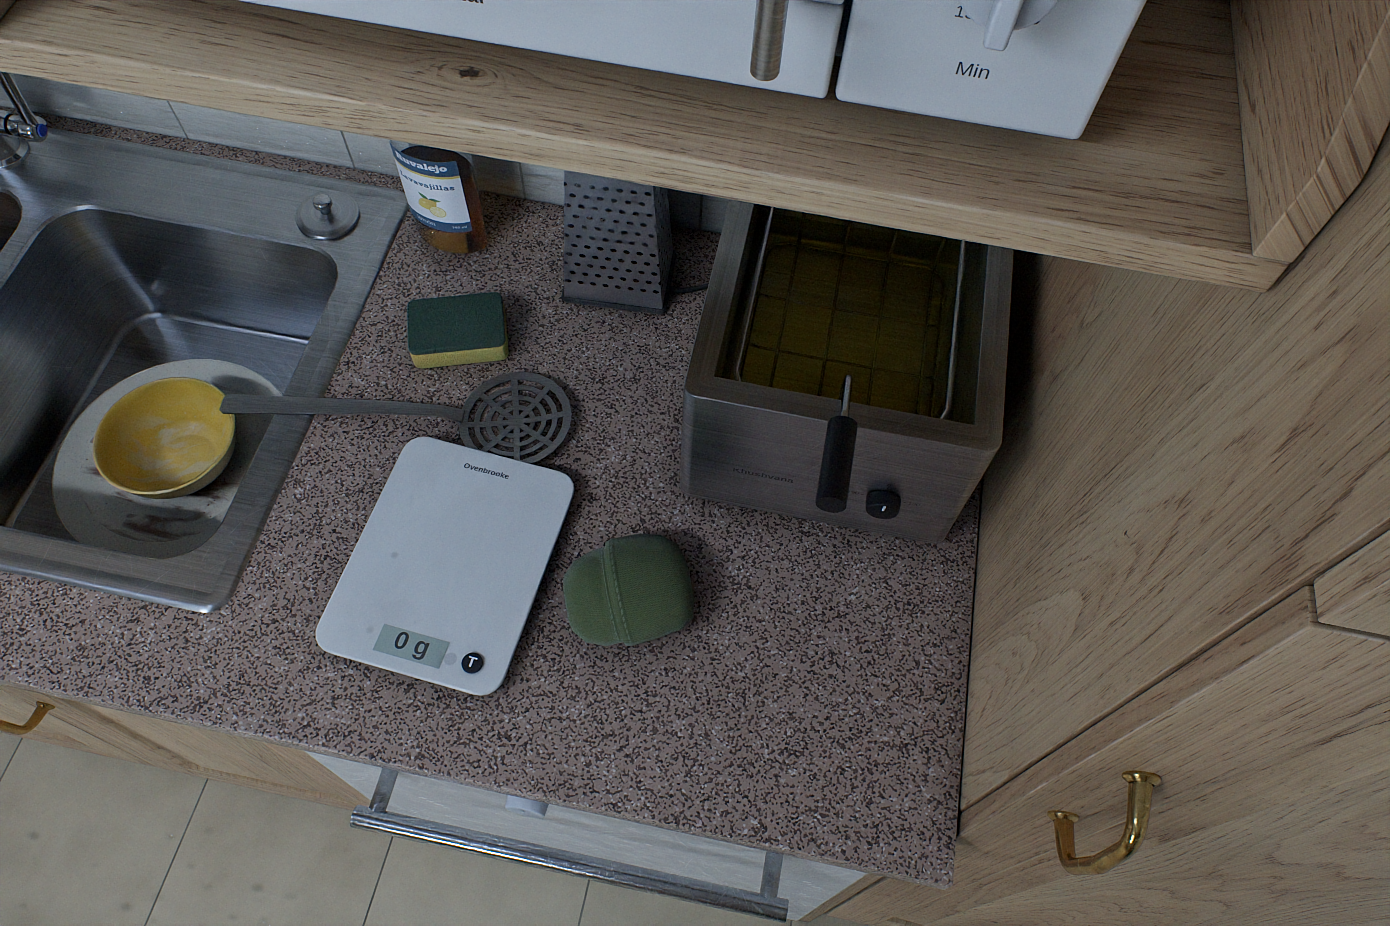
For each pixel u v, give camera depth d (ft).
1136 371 2.008
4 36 1.564
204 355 3.981
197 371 3.870
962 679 2.879
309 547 3.004
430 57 1.575
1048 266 2.888
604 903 5.270
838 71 1.592
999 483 2.974
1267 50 1.515
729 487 2.965
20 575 2.929
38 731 4.862
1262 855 2.255
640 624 2.786
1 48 1.576
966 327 2.949
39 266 3.569
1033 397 2.773
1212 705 1.530
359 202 3.651
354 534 3.029
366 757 2.717
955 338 2.837
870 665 2.889
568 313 3.454
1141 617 1.750
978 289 2.873
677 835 3.378
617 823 3.411
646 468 3.173
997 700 2.550
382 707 2.782
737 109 1.543
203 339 4.018
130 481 3.551
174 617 2.885
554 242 3.603
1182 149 1.536
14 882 5.219
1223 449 1.561
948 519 2.871
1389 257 1.217
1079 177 1.499
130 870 5.266
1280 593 1.322
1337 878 2.300
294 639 2.866
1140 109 1.575
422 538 2.967
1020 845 2.643
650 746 2.757
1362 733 1.568
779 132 1.523
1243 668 1.391
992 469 3.099
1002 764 2.402
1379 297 1.222
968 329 2.910
